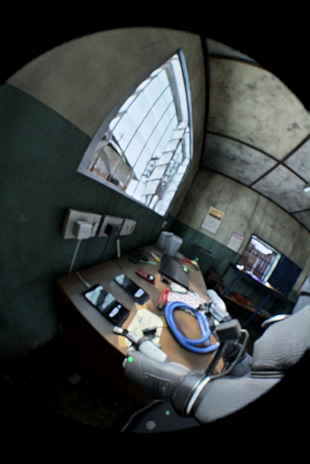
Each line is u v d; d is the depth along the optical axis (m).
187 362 0.158
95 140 0.235
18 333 0.165
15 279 0.167
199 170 1.891
